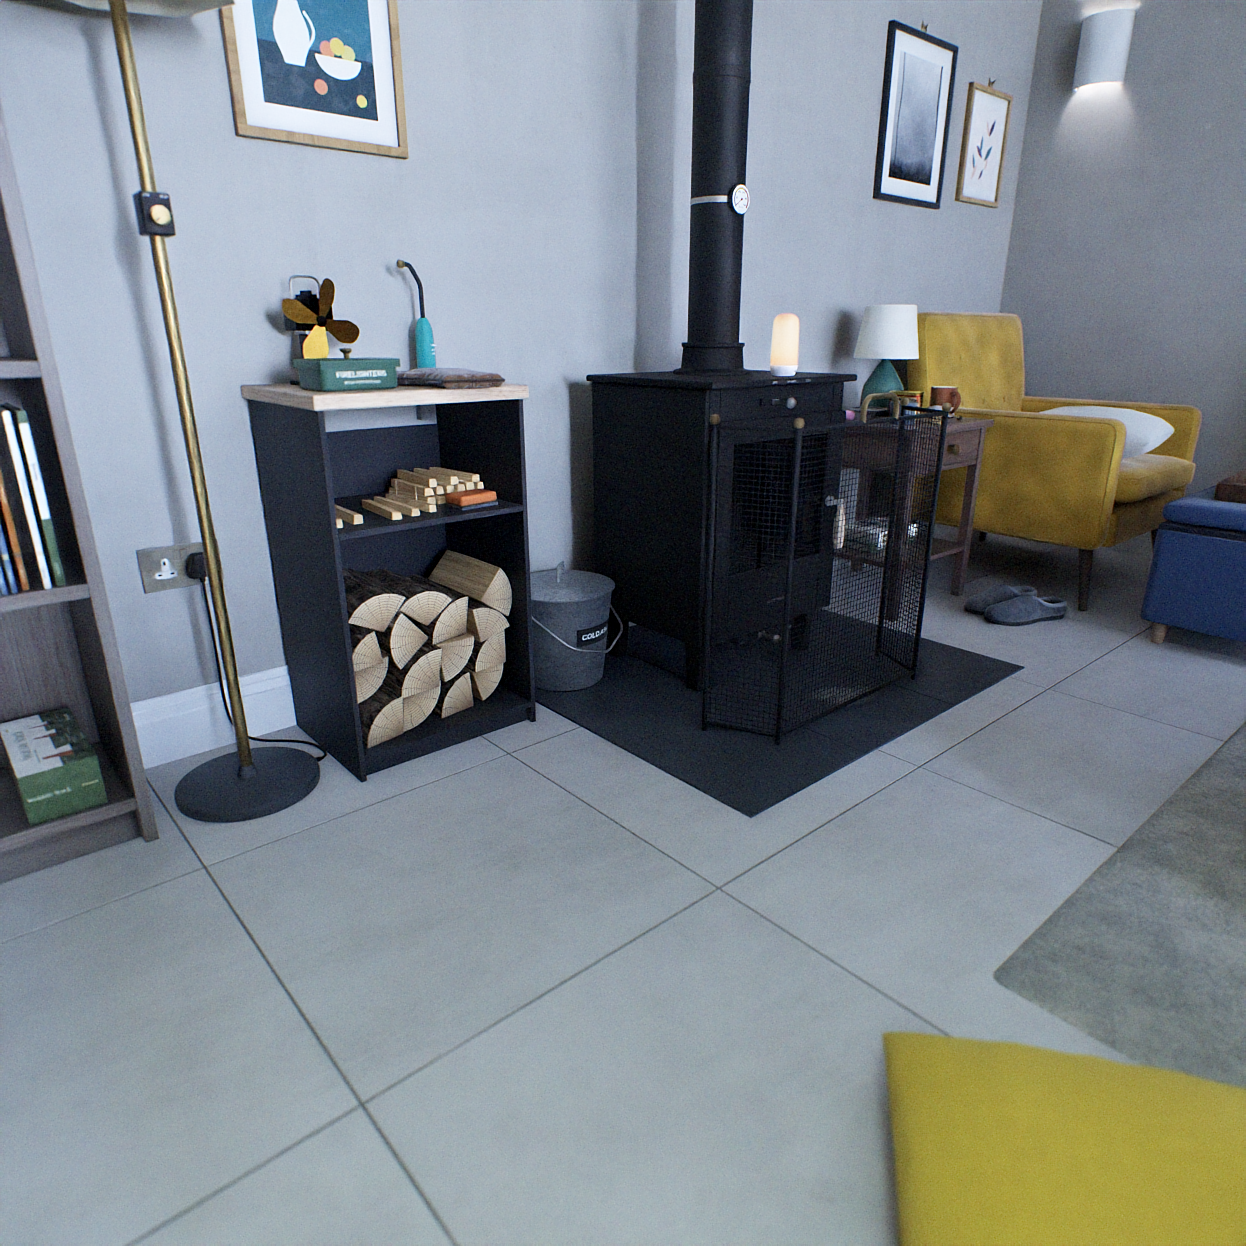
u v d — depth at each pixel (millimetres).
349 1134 928
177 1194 863
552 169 1986
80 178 1410
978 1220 698
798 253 2622
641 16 2041
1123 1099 799
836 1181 877
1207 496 2313
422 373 1607
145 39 1420
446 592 1806
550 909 1289
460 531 1957
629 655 2293
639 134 2123
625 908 1291
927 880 1358
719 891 1331
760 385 1846
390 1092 979
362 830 1492
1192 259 2989
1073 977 1147
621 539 2102
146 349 1534
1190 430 2883
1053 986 1132
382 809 1558
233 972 1162
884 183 2798
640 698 2018
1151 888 1331
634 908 1291
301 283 1681
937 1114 806
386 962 1180
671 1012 1094
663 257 2272
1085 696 2044
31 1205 852
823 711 1950
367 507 1691
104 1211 846
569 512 2279
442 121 1786
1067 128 3192
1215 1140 756
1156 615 2340
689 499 1891
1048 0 3147
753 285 2526
